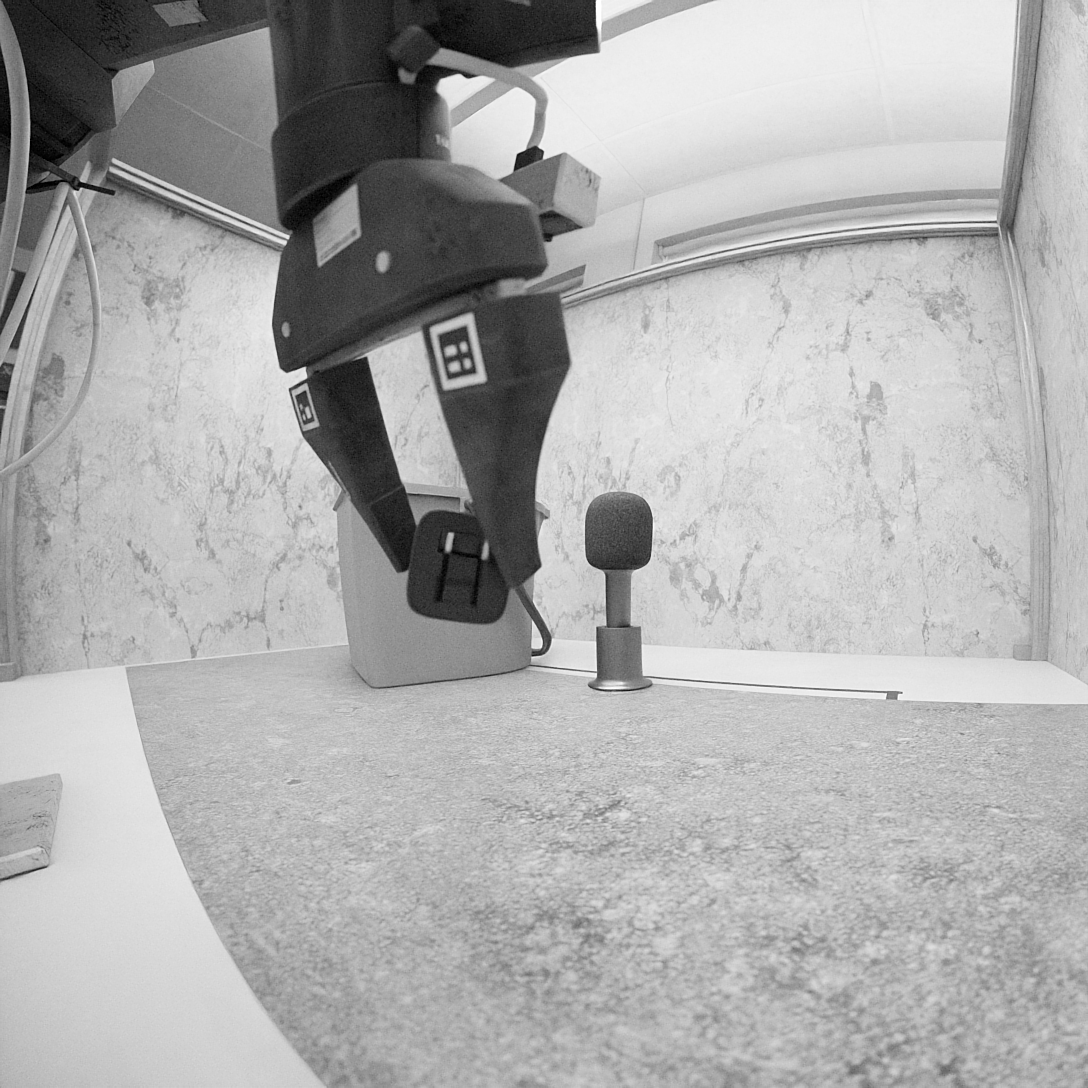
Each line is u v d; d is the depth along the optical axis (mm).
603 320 1073
